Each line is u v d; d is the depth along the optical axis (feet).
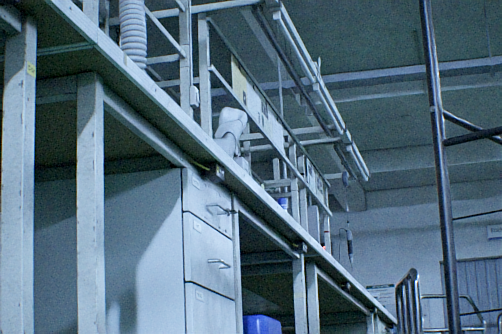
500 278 47.322
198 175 8.274
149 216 7.884
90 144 5.967
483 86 31.018
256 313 19.720
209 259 8.214
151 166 8.032
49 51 5.705
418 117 37.328
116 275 7.834
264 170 42.430
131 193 7.965
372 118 37.223
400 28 28.681
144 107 6.831
